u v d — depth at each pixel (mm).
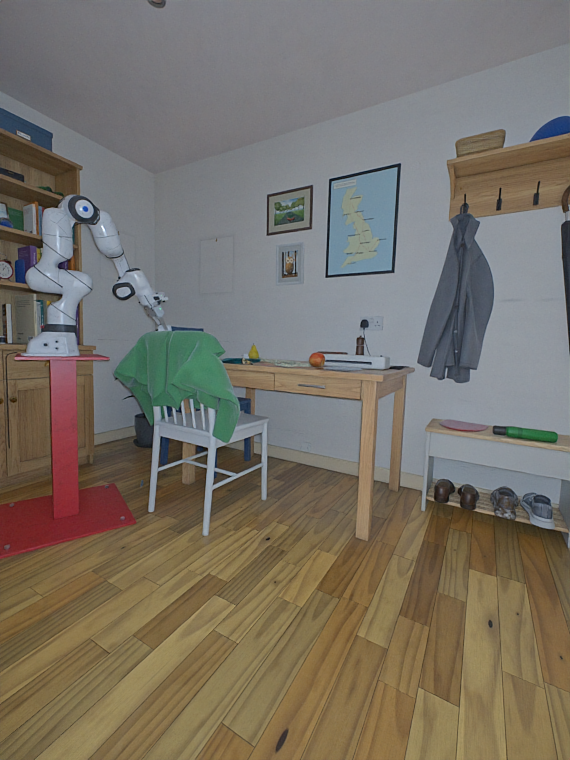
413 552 1471
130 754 730
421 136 2001
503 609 1169
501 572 1362
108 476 2170
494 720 821
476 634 1063
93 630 1031
